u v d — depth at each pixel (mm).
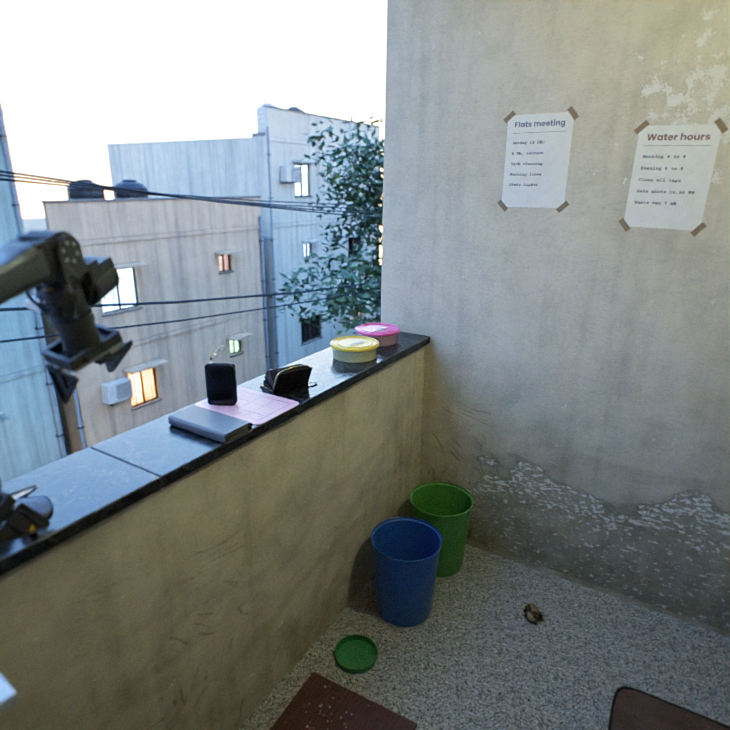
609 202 1713
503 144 1833
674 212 1628
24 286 733
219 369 1437
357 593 2061
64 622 1012
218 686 1438
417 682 1698
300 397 1542
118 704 1157
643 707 1617
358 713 1584
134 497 1074
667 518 1878
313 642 1835
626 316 1775
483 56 1792
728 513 1772
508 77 1770
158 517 1161
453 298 2078
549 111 1733
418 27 1877
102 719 1127
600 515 2001
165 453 1218
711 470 1764
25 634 950
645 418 1829
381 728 1541
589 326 1844
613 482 1944
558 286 1862
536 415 2028
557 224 1811
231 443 1287
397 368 2017
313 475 1654
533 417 2037
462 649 1820
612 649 1825
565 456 2012
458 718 1585
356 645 1830
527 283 1915
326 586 1845
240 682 1519
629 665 1765
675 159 1592
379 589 1909
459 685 1689
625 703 1629
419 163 2006
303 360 1862
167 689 1276
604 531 2010
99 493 1060
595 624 1928
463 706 1621
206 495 1274
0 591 900
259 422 1374
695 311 1669
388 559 1816
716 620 1883
